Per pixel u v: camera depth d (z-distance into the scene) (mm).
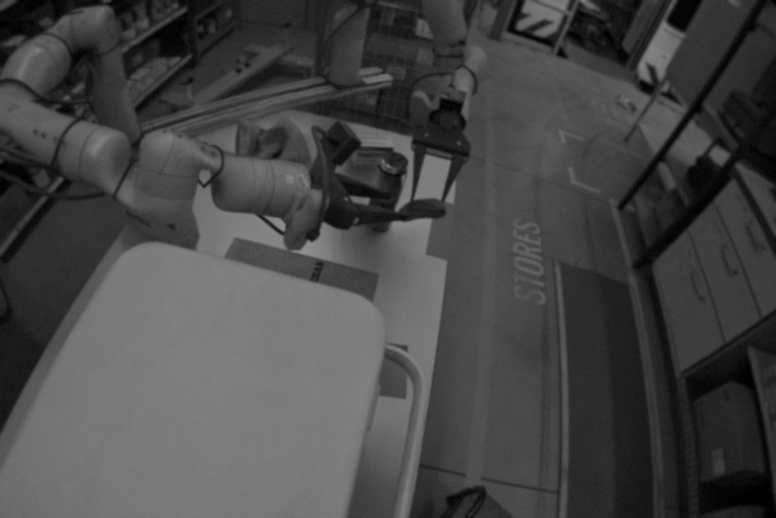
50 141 361
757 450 1140
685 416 1504
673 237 2072
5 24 1355
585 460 1485
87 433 246
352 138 464
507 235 2136
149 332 293
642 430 1578
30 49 456
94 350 279
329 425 273
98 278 700
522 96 3138
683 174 1925
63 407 252
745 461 1114
